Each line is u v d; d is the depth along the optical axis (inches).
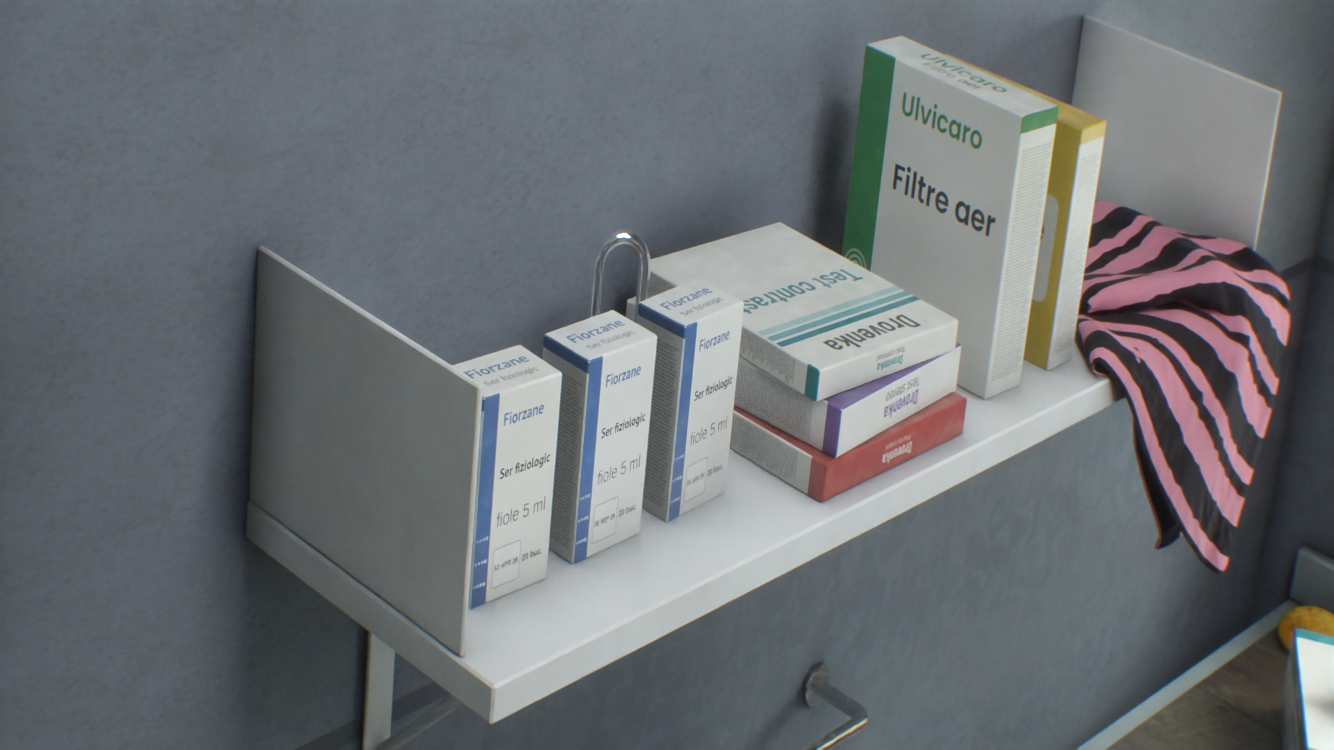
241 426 54.87
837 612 77.74
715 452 58.31
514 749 66.22
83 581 52.44
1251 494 101.68
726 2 64.61
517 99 59.17
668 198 64.94
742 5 65.19
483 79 58.02
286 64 52.98
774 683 75.90
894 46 67.35
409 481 51.17
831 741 74.65
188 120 51.25
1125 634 95.57
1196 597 100.08
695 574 55.42
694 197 65.83
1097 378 68.38
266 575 56.81
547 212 61.20
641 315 56.71
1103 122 66.99
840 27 69.05
